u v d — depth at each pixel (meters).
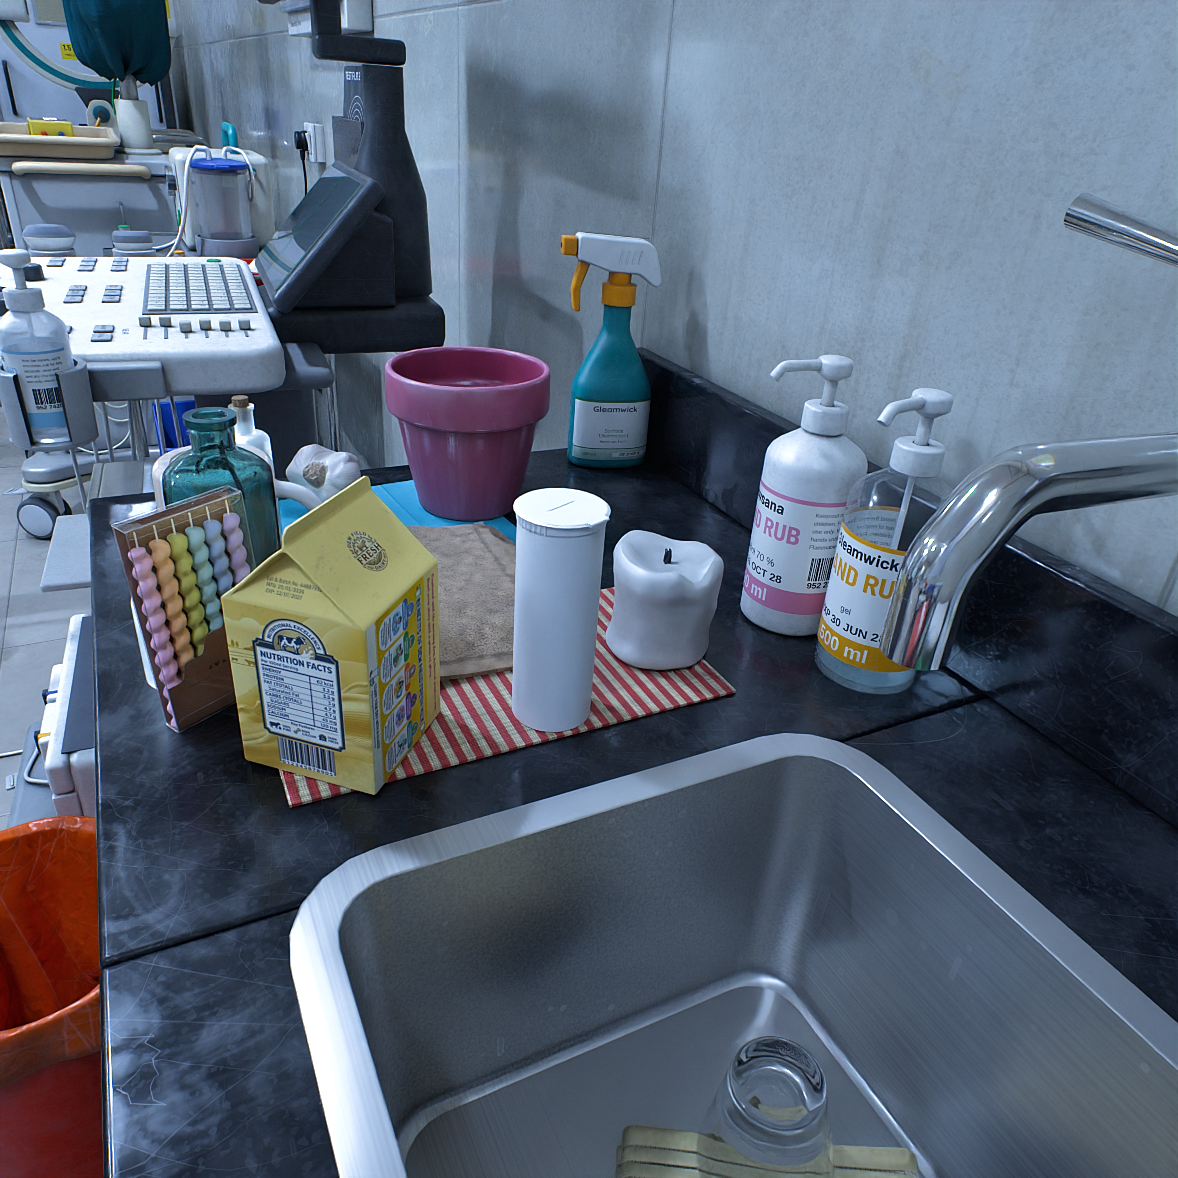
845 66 0.643
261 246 2.089
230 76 3.313
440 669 0.561
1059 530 0.549
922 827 0.473
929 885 0.468
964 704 0.590
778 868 0.554
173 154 1.976
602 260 0.826
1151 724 0.494
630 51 0.890
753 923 0.570
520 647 0.508
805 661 0.618
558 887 0.476
